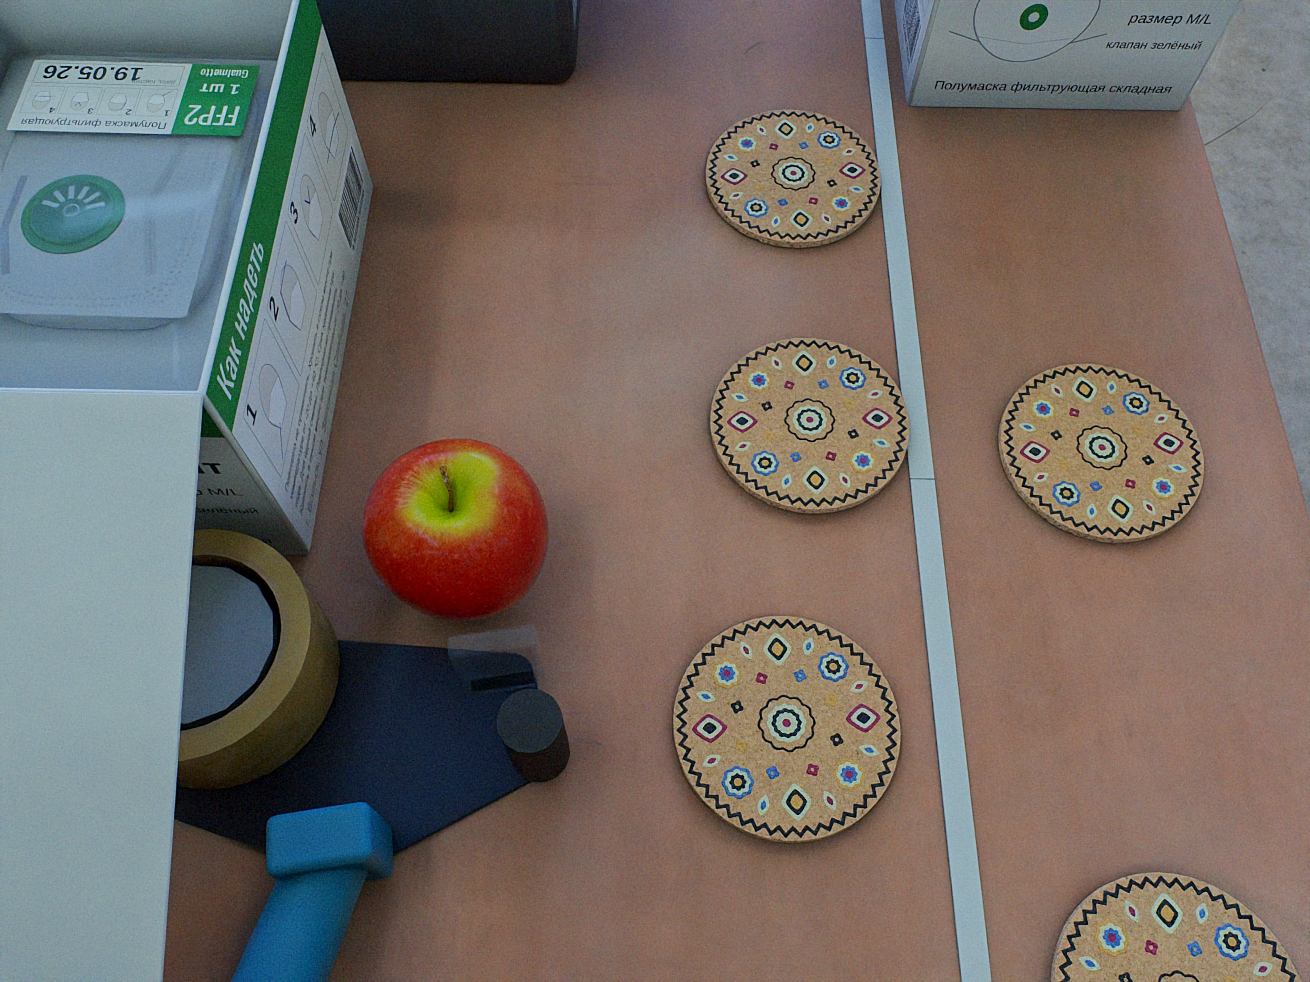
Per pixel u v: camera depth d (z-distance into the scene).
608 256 0.607
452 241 0.611
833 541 0.528
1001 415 0.561
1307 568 0.523
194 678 0.444
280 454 0.481
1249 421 0.561
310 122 0.514
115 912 0.374
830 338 0.582
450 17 0.621
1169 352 0.580
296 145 0.495
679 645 0.504
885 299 0.594
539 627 0.507
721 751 0.476
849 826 0.466
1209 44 0.616
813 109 0.658
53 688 0.384
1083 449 0.546
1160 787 0.476
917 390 0.566
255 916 0.450
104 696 0.383
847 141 0.638
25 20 0.529
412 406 0.562
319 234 0.530
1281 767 0.480
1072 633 0.508
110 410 0.396
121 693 0.383
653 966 0.442
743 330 0.584
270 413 0.467
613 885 0.456
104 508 0.392
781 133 0.640
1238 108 1.765
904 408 0.554
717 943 0.446
